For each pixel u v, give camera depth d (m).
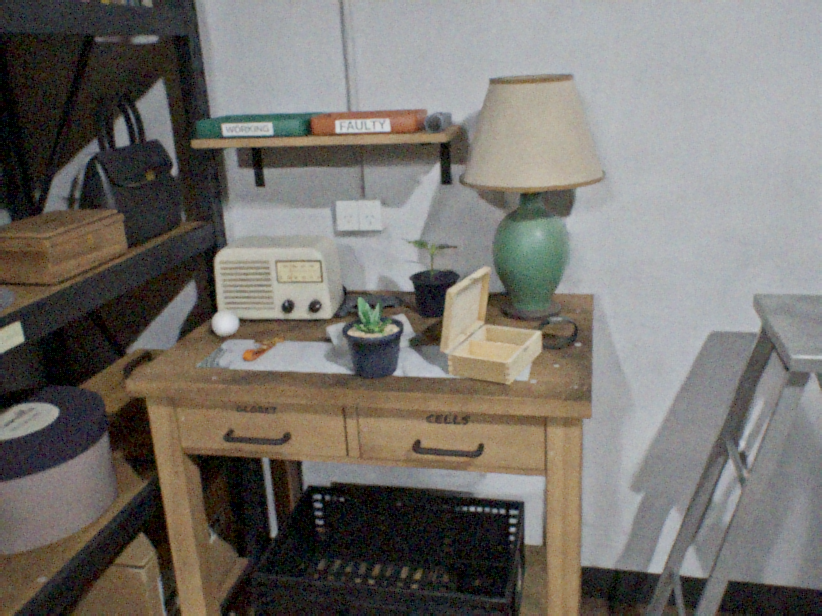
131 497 1.715
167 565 1.888
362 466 2.261
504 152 1.601
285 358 1.616
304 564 2.082
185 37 1.863
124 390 1.867
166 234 1.884
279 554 1.928
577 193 1.885
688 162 1.810
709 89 1.752
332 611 1.758
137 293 2.239
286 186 2.040
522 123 1.587
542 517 2.186
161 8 1.745
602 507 2.137
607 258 1.919
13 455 1.492
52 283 1.484
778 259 1.835
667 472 2.063
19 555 1.537
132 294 2.244
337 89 1.931
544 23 1.782
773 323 1.535
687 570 2.141
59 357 2.304
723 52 1.724
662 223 1.865
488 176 1.622
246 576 2.238
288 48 1.925
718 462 1.808
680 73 1.755
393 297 1.938
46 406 1.695
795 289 1.848
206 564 1.744
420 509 2.064
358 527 2.125
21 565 1.506
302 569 2.075
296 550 2.022
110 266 1.611
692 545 2.114
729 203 1.819
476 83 1.855
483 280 1.587
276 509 2.263
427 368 1.528
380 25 1.861
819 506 2.004
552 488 1.465
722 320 1.907
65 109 2.008
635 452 2.065
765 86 1.727
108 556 1.595
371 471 2.260
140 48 2.007
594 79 1.797
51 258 1.469
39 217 1.622
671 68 1.755
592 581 2.210
